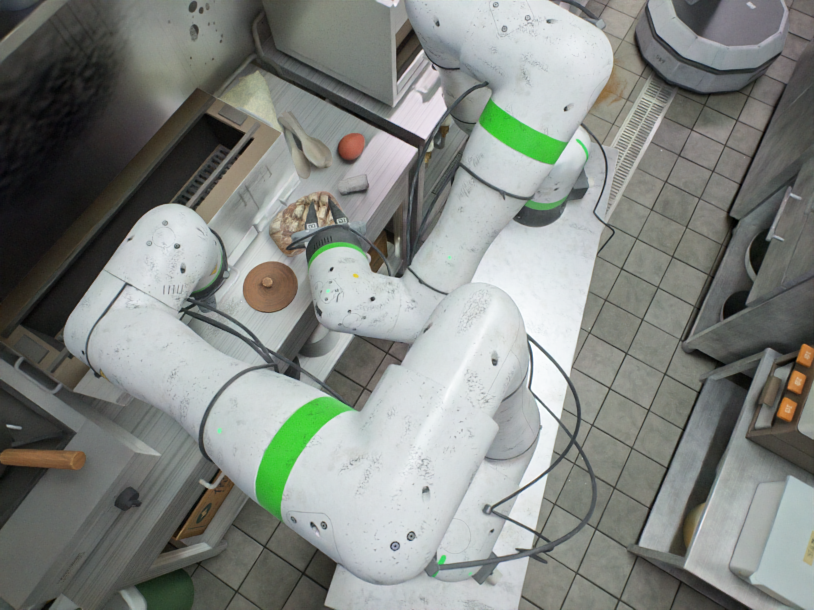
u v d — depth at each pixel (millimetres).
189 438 1110
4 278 1113
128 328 610
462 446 462
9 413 1028
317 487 454
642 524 1806
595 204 1257
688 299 2076
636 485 1848
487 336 494
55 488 949
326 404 516
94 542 1007
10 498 977
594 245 1222
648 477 1857
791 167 1734
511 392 568
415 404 464
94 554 1036
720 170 2273
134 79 1150
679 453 1811
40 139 1028
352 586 987
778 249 1519
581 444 1892
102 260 1116
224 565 1752
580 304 1174
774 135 2051
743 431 1519
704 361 1995
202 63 1303
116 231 1110
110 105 1130
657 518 1742
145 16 1096
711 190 2239
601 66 641
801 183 1617
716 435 1832
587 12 694
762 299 1474
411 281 838
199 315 705
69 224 1192
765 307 1489
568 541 1786
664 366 1987
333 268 830
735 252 1985
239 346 1177
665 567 1695
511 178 709
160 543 1160
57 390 1000
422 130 1369
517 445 762
